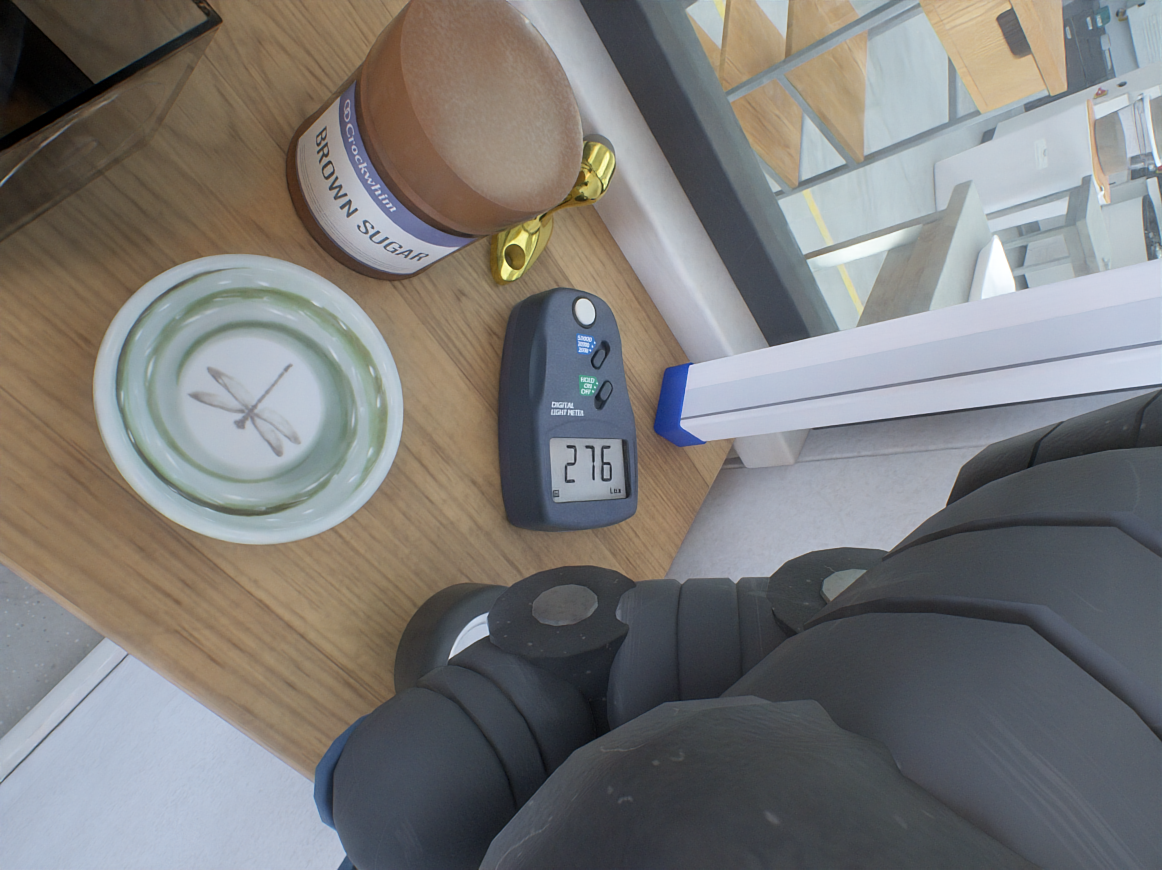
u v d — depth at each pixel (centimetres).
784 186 222.5
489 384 32.0
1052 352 26.3
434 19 20.8
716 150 36.8
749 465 47.5
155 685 81.2
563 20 33.8
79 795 69.7
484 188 21.5
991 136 476.9
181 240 23.4
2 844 71.3
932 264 132.8
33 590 97.7
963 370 28.5
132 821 59.5
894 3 157.9
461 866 6.8
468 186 21.2
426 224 23.7
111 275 21.9
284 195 26.1
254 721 23.4
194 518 20.7
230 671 23.1
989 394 28.7
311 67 27.4
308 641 25.0
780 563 39.6
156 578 21.9
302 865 43.0
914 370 30.0
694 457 42.5
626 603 8.5
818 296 43.5
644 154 37.2
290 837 45.8
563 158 24.1
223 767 57.7
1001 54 165.9
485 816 6.9
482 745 7.1
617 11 34.1
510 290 33.5
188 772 60.5
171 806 57.7
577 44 34.3
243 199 25.0
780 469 46.1
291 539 22.7
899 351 30.9
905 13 212.1
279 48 26.6
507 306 33.2
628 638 8.1
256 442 23.6
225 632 23.1
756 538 42.3
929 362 29.7
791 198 273.1
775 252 40.2
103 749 75.3
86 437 21.0
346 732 7.7
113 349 19.7
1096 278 26.2
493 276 32.7
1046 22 162.9
